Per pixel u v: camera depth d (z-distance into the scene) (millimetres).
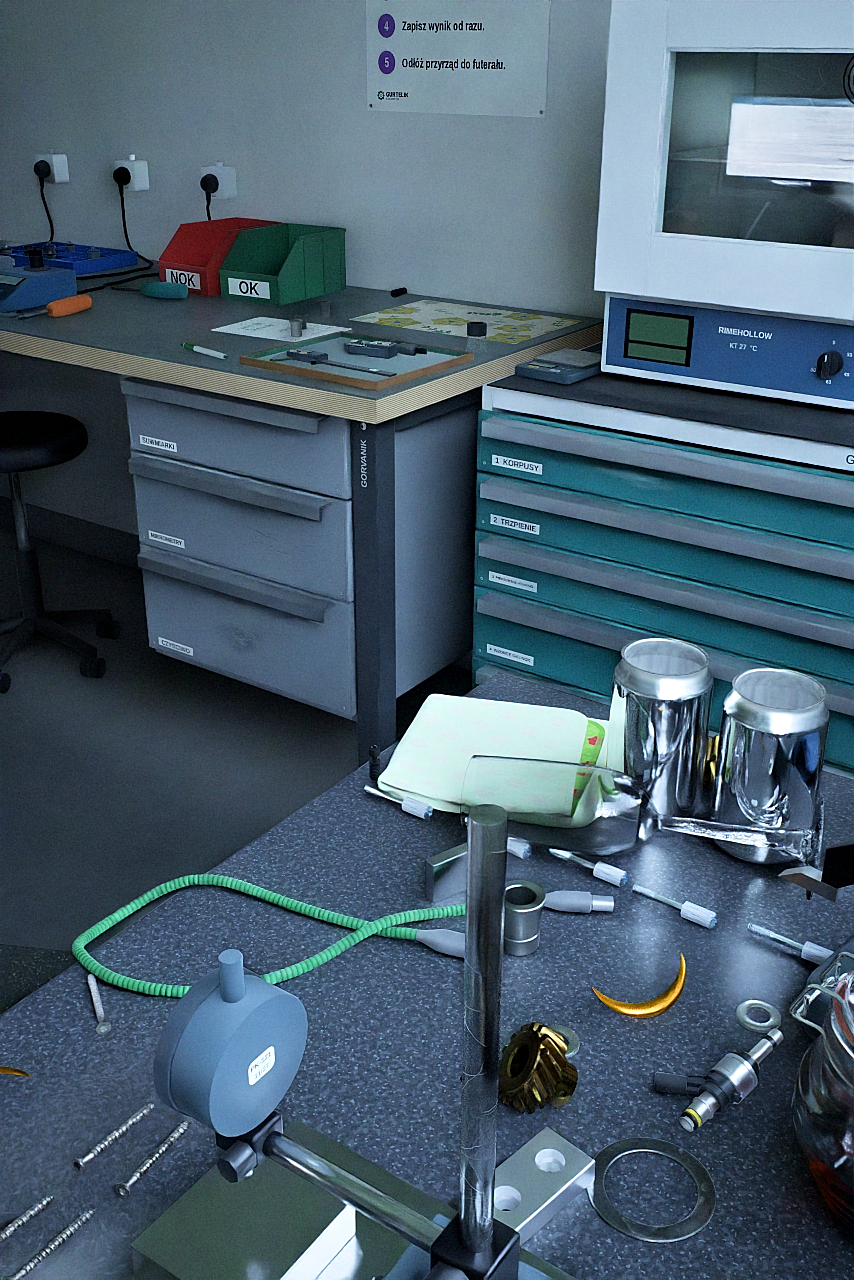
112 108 3028
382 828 860
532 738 958
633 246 1853
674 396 1913
